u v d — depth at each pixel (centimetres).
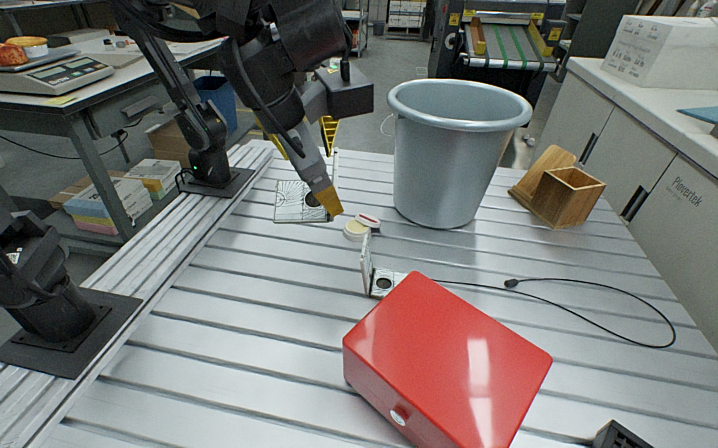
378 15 889.2
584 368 52.0
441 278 66.2
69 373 44.8
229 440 43.1
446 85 79.5
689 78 104.4
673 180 81.6
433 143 64.1
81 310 48.2
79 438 42.9
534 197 82.9
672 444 44.0
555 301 62.3
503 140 64.5
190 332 55.4
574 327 57.9
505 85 305.4
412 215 78.0
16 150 278.7
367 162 103.6
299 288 63.3
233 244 72.6
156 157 218.2
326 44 29.5
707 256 70.3
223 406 47.2
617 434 41.8
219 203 77.5
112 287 57.5
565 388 49.5
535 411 46.8
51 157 270.7
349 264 68.6
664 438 44.5
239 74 30.0
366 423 45.1
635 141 96.6
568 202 74.2
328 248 72.3
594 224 81.3
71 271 174.5
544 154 86.1
